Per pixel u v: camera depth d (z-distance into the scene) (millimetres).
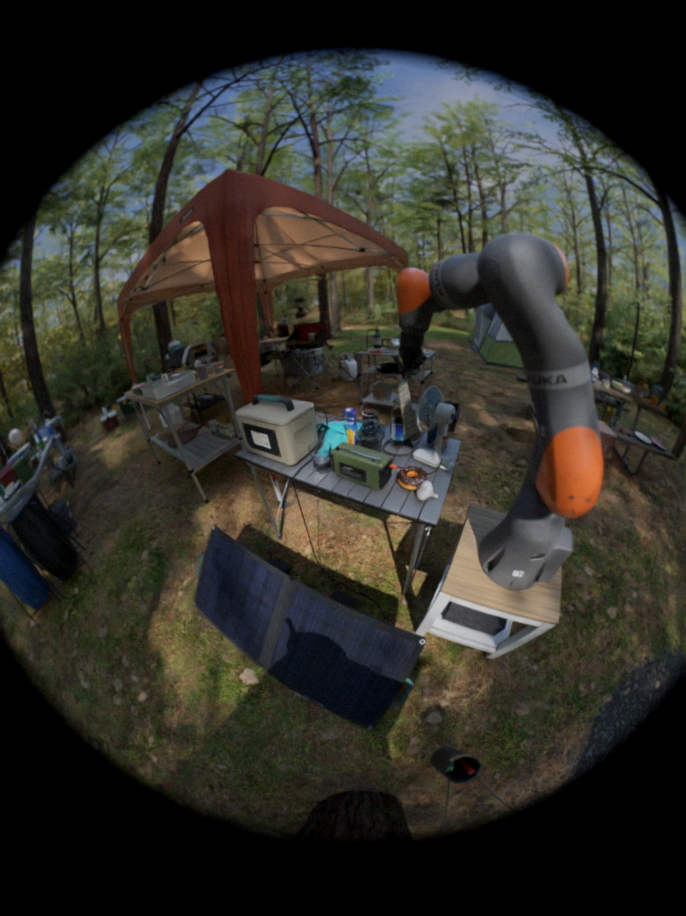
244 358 1081
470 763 229
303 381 4116
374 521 1436
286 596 775
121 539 1195
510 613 461
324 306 8948
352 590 1052
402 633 608
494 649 611
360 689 561
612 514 1132
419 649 569
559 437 329
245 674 655
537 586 498
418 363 779
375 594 1029
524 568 485
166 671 557
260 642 735
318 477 848
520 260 223
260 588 820
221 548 950
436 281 443
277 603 776
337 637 664
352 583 1087
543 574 493
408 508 699
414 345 705
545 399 341
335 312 12493
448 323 15746
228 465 2014
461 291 410
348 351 6559
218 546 960
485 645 635
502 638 633
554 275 226
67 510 1117
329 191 8289
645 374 3412
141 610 796
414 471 797
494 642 628
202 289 2983
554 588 474
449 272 399
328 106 3946
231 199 642
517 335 317
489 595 516
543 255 212
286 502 1602
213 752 280
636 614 480
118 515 1399
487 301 417
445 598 570
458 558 637
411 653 571
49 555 571
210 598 883
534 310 257
